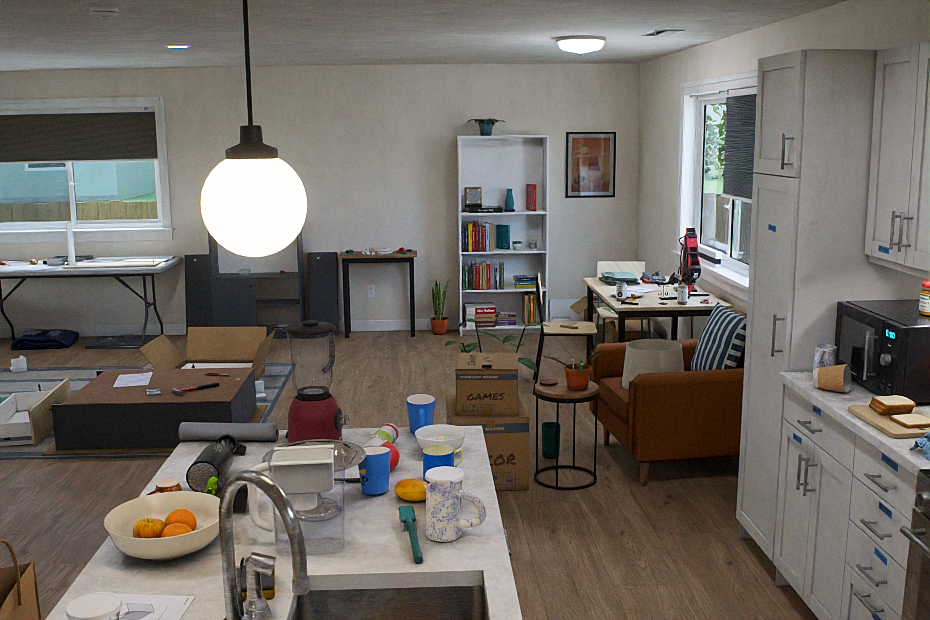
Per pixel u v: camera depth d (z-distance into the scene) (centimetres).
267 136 834.6
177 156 833.9
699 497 469.4
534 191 837.3
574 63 835.3
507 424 474.1
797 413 346.6
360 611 198.9
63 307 854.7
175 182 838.2
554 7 452.9
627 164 855.7
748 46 560.5
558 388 482.1
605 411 525.9
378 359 762.9
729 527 433.1
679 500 466.0
